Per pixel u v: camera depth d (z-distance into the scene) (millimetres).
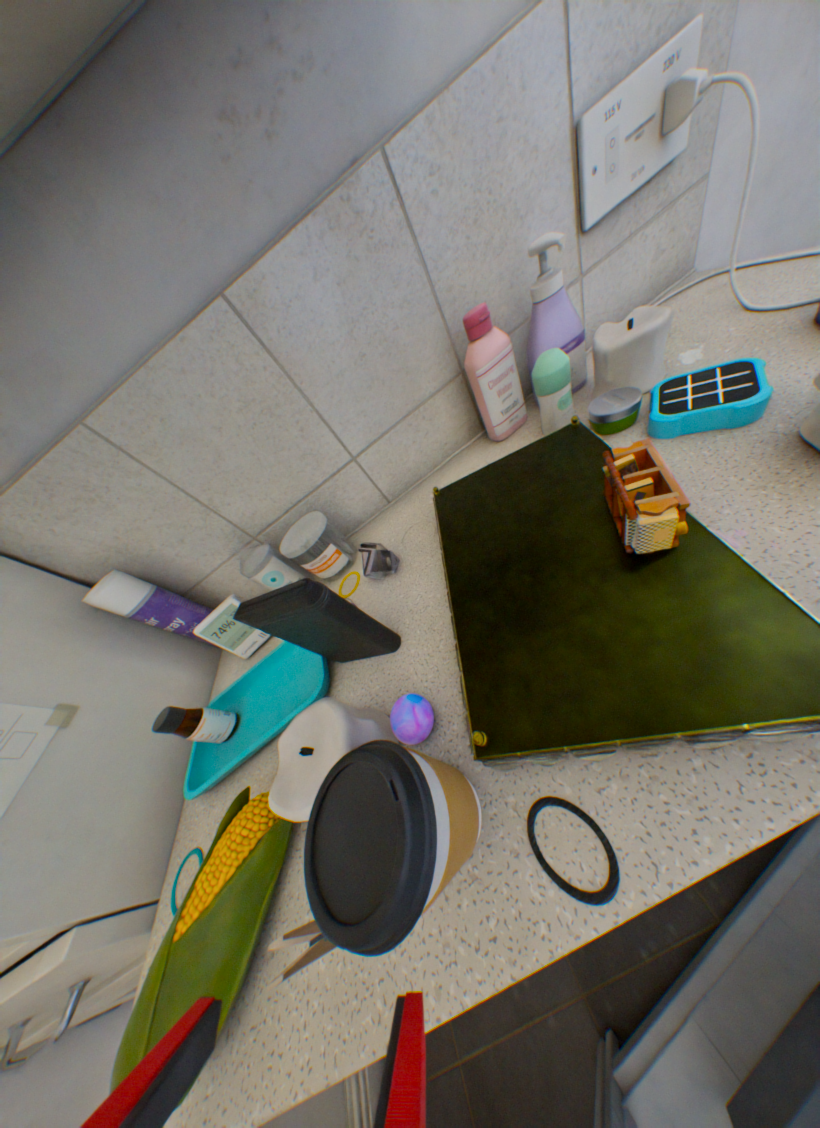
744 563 158
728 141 344
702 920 549
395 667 271
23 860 213
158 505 346
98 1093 381
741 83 249
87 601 323
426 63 234
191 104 208
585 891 137
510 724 170
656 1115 405
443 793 130
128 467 314
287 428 347
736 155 356
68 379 265
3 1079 342
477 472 343
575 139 288
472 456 426
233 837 196
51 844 227
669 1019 445
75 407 278
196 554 399
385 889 96
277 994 173
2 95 170
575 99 272
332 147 242
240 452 344
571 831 151
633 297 409
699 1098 397
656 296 421
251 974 186
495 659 197
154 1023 149
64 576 355
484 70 242
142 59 193
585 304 390
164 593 375
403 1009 51
